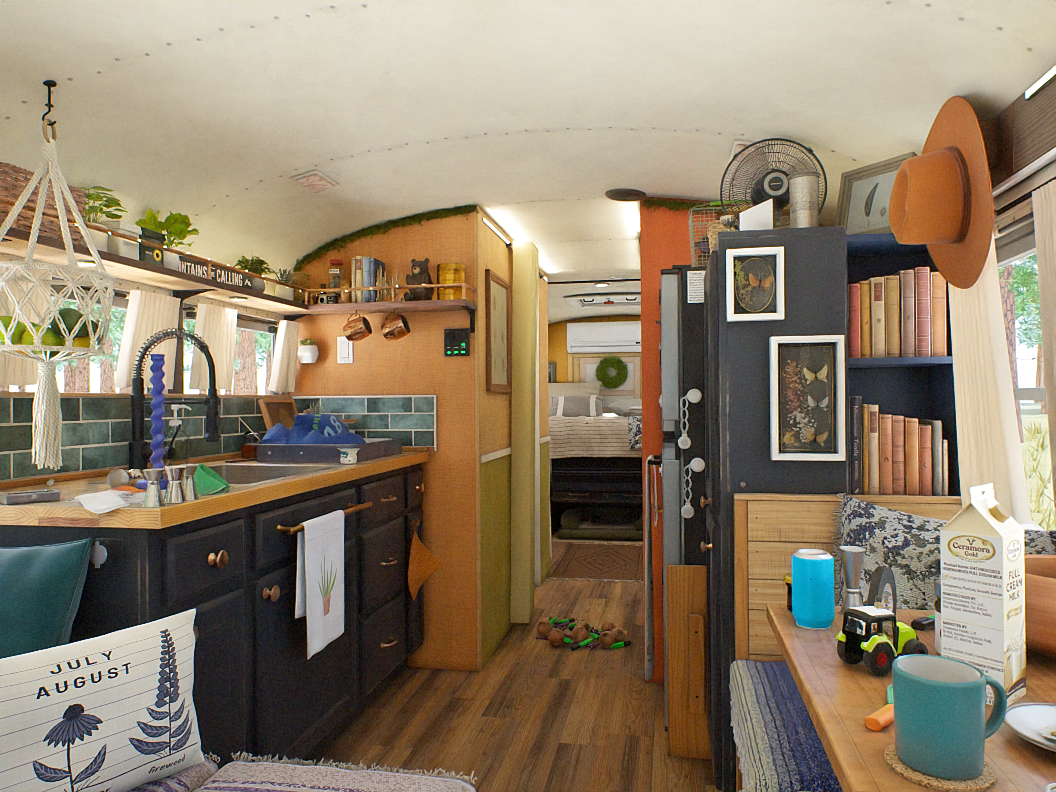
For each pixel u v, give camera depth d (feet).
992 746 2.607
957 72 4.811
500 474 11.249
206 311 8.302
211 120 6.444
